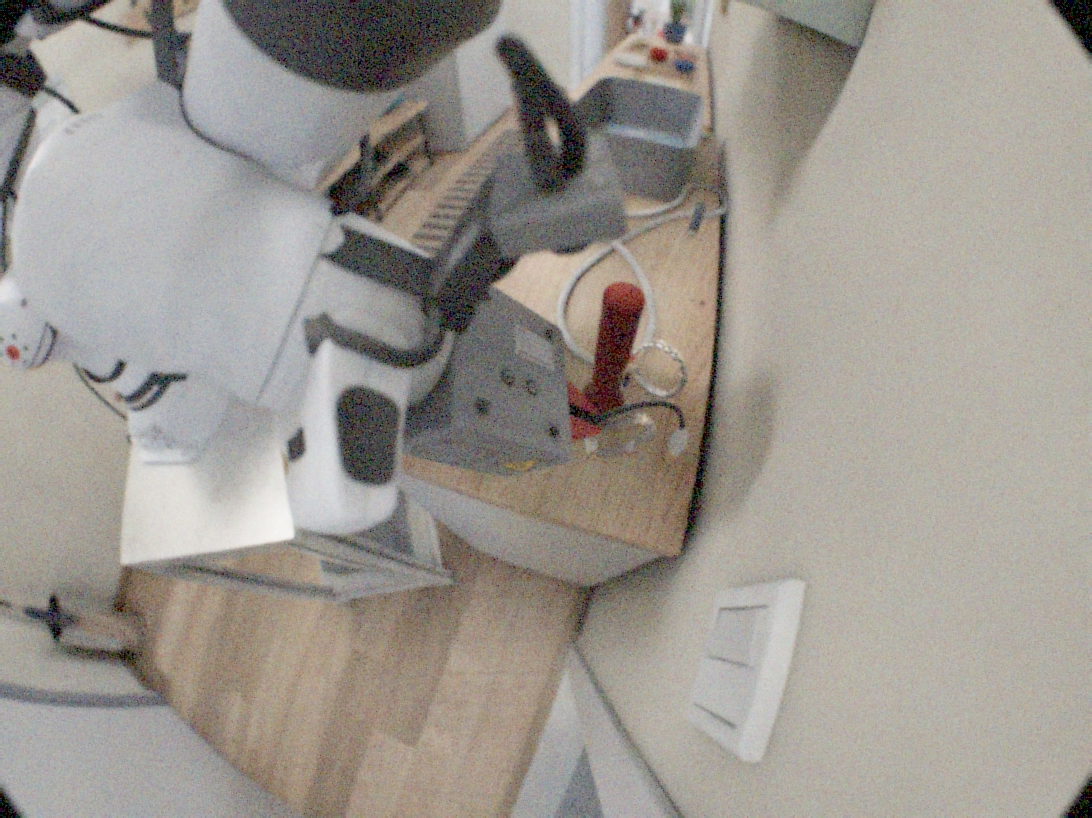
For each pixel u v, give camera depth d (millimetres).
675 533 317
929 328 93
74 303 59
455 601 1125
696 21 1828
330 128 104
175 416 389
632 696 324
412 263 135
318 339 111
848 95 142
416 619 1098
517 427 189
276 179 113
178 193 72
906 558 84
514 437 185
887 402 115
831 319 173
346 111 98
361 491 115
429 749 909
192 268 82
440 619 1100
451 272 120
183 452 432
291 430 134
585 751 908
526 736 936
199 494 413
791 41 229
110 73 383
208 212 81
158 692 862
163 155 66
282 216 104
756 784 99
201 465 431
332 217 118
